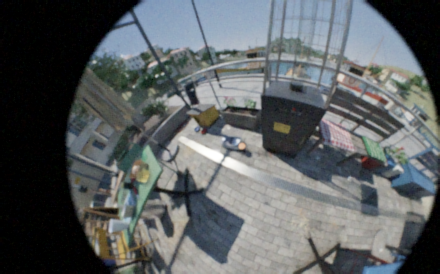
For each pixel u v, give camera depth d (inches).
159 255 16.85
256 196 35.72
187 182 41.82
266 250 22.67
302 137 28.18
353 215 21.95
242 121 54.14
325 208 27.78
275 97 20.39
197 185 40.56
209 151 51.67
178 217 30.99
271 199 34.28
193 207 34.22
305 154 43.43
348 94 19.17
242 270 18.03
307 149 44.86
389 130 14.59
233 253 22.60
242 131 57.30
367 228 15.66
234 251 23.11
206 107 55.84
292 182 36.92
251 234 27.04
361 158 34.96
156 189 21.03
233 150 50.00
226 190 38.32
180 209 33.44
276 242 24.12
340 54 6.58
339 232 20.22
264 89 20.04
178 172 45.89
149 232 23.41
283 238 24.65
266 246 23.65
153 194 37.90
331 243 18.70
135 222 7.65
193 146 55.90
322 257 15.76
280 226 27.62
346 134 27.54
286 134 30.86
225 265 19.29
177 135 67.42
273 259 20.10
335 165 37.21
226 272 17.32
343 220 22.48
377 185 24.07
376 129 19.33
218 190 38.56
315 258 16.94
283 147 38.81
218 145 53.38
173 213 31.99
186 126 72.53
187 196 36.52
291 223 27.54
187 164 48.44
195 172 44.86
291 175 38.73
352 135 27.19
